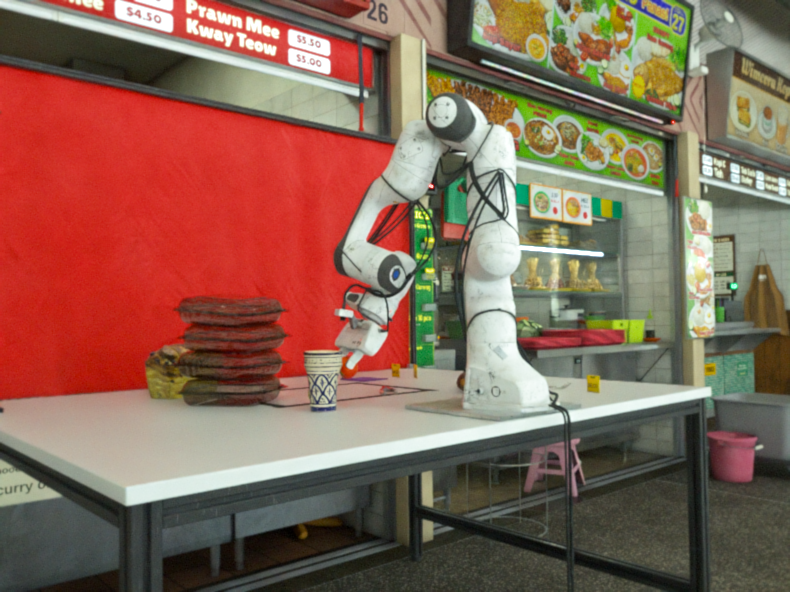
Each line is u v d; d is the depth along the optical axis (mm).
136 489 893
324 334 2618
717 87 4988
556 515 3433
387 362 2845
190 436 1265
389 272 1675
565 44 3684
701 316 4745
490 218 1526
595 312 5069
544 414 1484
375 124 3174
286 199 2532
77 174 2059
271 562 2825
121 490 895
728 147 5283
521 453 4115
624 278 5094
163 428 1363
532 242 4533
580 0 3727
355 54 3076
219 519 2658
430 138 1642
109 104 2115
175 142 2259
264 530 2783
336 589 2534
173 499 935
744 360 6174
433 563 2788
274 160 2499
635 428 4942
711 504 3592
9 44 4453
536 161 3875
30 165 1972
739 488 3911
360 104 2970
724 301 6144
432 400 1760
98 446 1177
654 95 4299
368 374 2596
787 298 6906
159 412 1602
